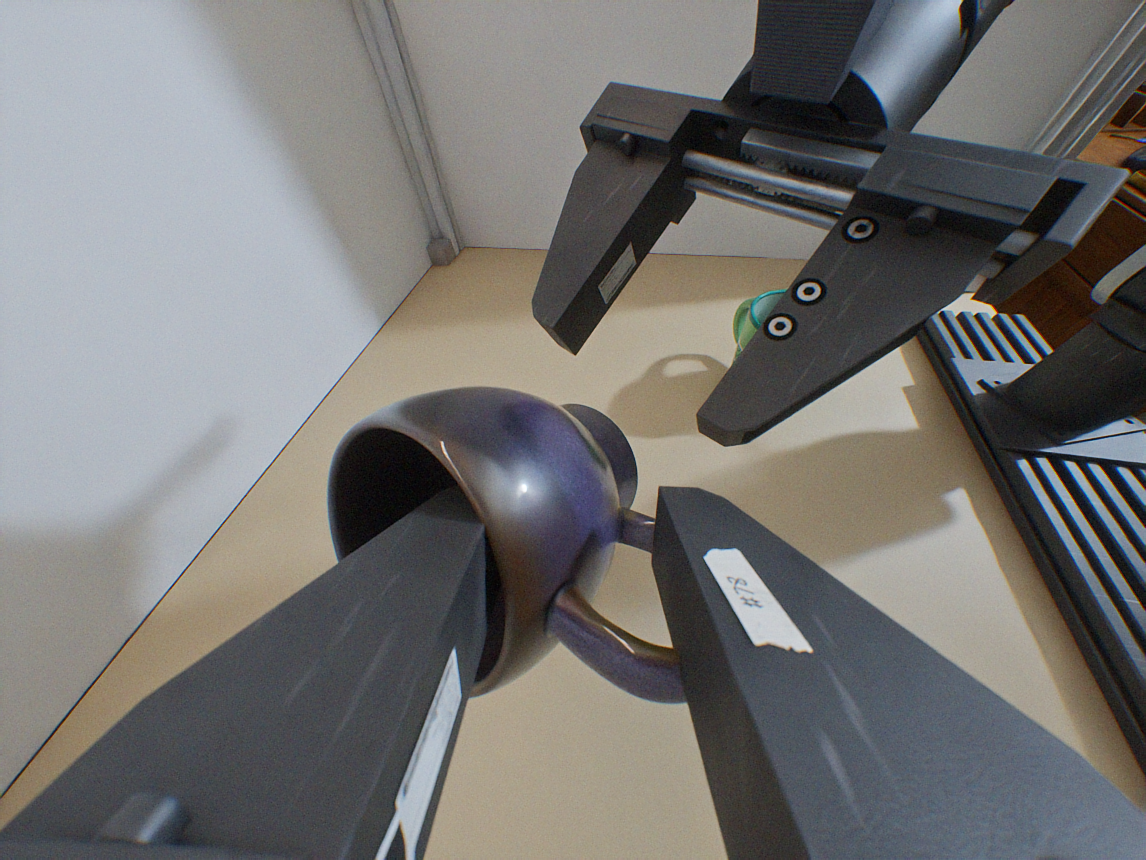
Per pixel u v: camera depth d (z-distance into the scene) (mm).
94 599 319
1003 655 285
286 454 466
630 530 127
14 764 287
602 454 122
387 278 614
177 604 362
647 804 252
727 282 613
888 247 96
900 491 371
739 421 100
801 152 110
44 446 280
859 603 59
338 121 486
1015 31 405
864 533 349
